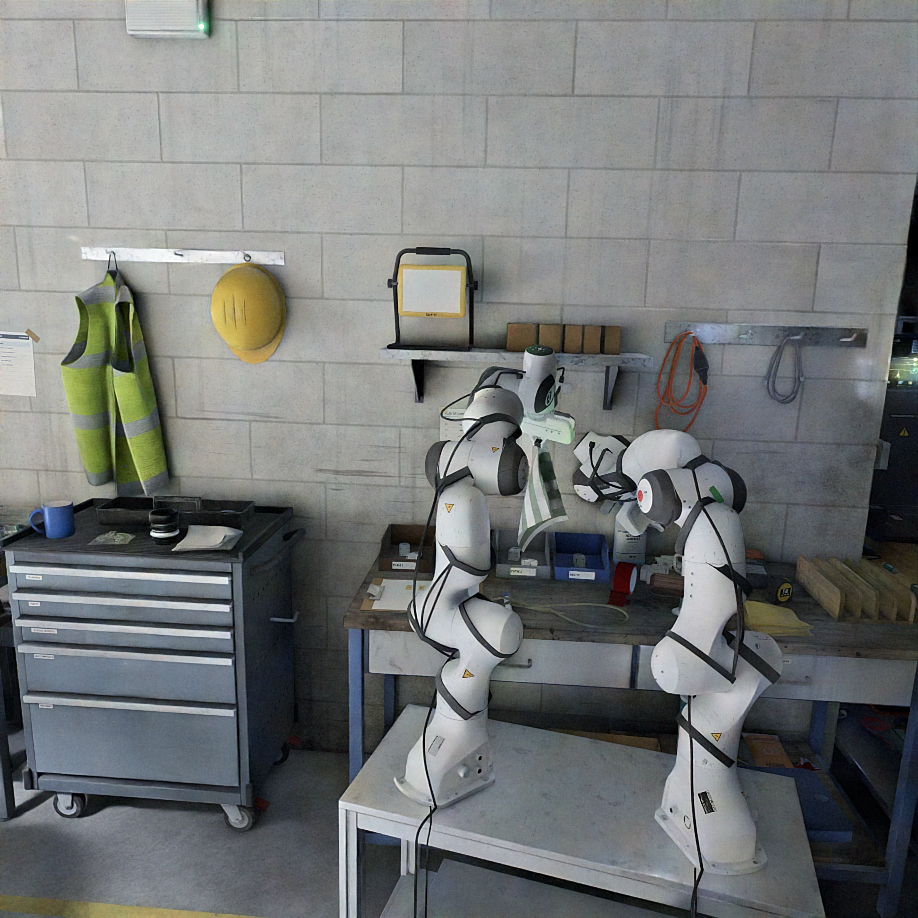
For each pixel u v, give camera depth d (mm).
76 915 1900
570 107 2127
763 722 2473
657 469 1453
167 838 2179
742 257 2176
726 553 1320
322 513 2438
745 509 2330
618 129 2130
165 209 2272
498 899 1676
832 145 2097
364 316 2294
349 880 1503
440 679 1517
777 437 2276
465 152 2174
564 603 1971
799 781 2203
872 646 1779
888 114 2070
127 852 2120
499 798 1484
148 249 2297
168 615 2029
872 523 2753
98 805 2312
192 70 2183
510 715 2392
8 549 2019
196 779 2130
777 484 2306
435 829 1408
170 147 2233
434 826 1407
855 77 2057
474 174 2184
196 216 2270
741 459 2299
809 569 2104
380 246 2247
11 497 2509
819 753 2431
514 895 1688
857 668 1809
